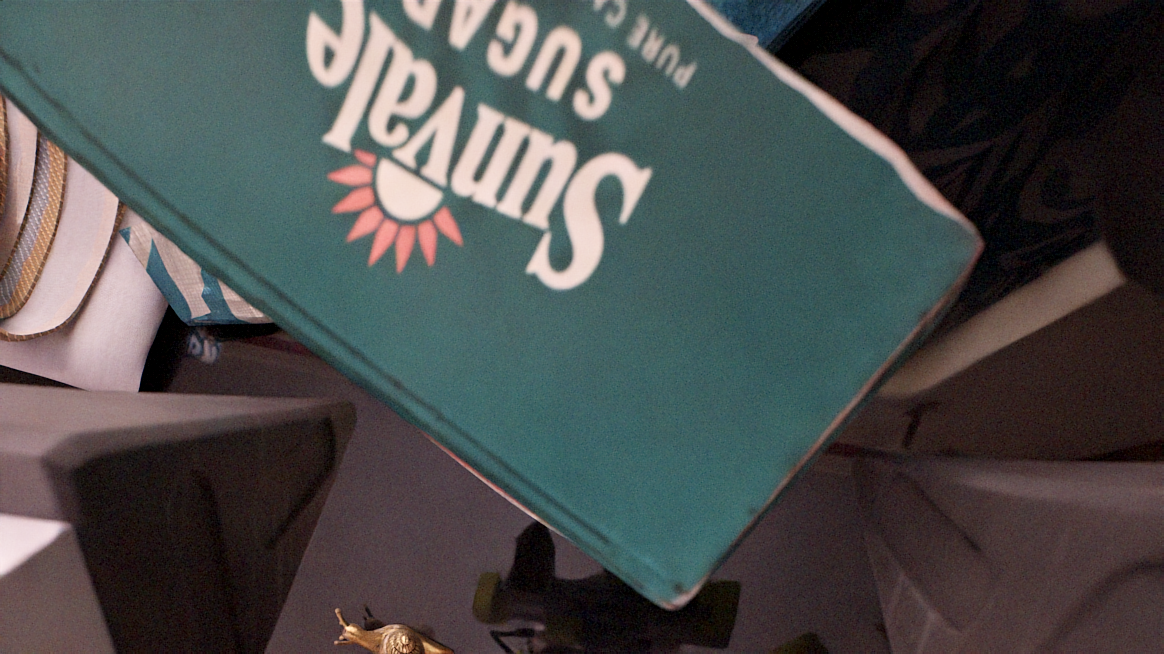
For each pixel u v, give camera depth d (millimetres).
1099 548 52
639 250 65
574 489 69
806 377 65
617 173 64
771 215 63
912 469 75
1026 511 59
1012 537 59
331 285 71
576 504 69
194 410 62
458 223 68
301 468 79
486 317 68
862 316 63
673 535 68
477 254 68
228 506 61
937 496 70
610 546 70
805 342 64
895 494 79
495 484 72
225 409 66
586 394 68
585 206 65
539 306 67
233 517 62
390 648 242
